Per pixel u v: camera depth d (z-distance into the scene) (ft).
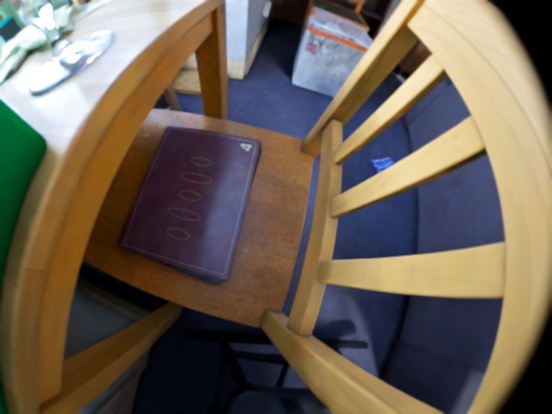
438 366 0.965
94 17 0.522
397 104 0.426
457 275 0.179
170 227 1.139
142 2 0.512
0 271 0.197
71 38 0.458
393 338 2.057
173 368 2.137
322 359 0.423
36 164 0.257
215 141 1.296
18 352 0.177
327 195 0.816
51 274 0.384
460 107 1.434
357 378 0.294
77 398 0.413
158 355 2.194
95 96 0.307
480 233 1.091
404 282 0.308
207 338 1.911
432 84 0.274
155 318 1.604
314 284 0.700
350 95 0.740
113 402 1.180
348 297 2.339
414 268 0.293
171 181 1.222
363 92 0.687
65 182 0.287
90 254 1.158
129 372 1.665
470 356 0.599
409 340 1.699
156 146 1.371
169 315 1.821
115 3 0.573
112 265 1.137
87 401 0.475
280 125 3.152
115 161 0.567
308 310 0.672
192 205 1.173
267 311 1.034
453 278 0.186
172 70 0.679
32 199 0.248
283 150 1.333
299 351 0.548
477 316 0.775
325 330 2.227
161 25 0.393
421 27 0.230
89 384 0.508
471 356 0.586
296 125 3.152
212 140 1.300
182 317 2.358
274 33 4.231
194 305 1.065
